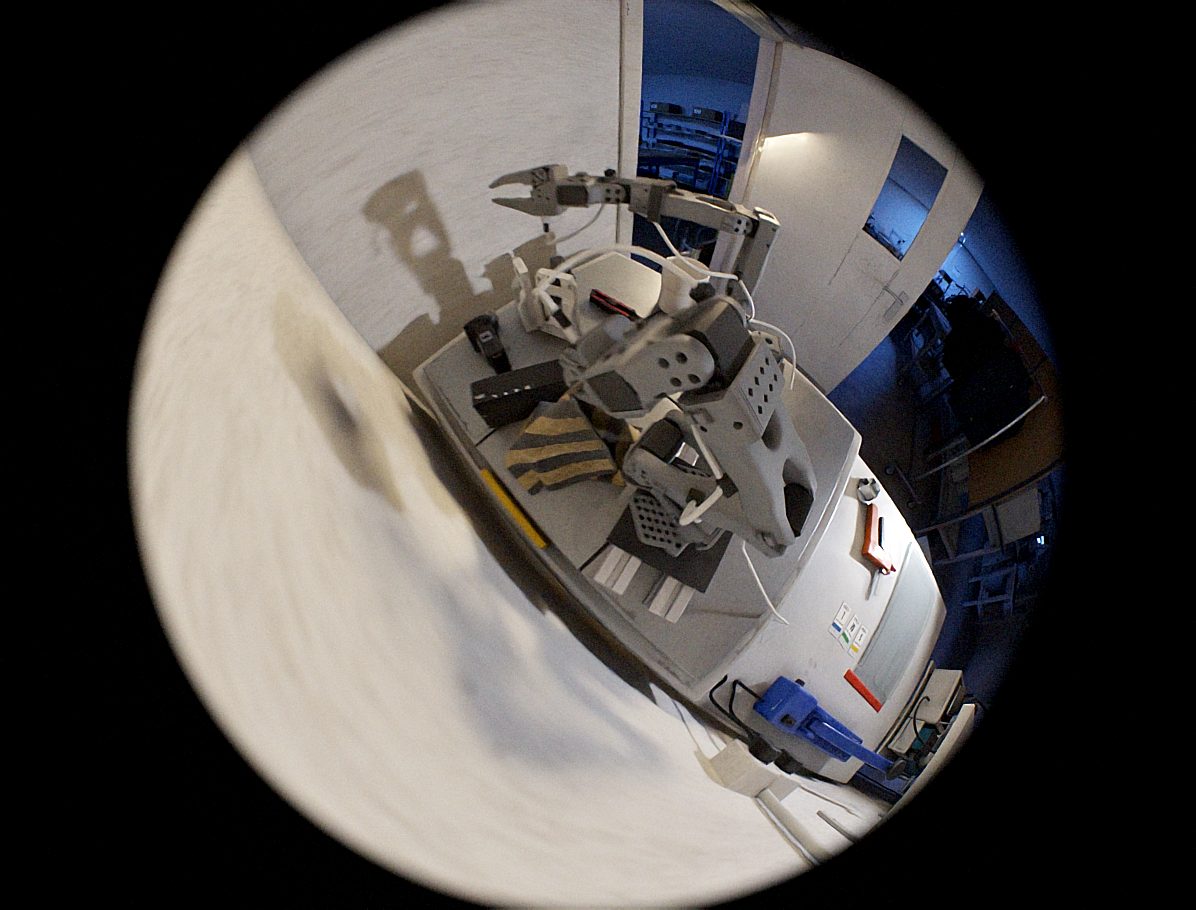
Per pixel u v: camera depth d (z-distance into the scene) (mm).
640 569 335
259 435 64
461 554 239
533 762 72
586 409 311
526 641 201
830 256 788
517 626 213
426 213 308
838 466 382
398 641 85
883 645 315
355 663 53
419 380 475
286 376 104
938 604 301
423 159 212
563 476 366
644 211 211
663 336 130
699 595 319
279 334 103
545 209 235
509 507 348
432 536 210
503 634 180
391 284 366
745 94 1209
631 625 317
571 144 346
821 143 346
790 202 735
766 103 335
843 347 1060
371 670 57
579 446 324
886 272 580
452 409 431
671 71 1276
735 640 289
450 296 492
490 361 406
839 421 418
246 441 52
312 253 192
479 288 532
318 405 140
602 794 66
